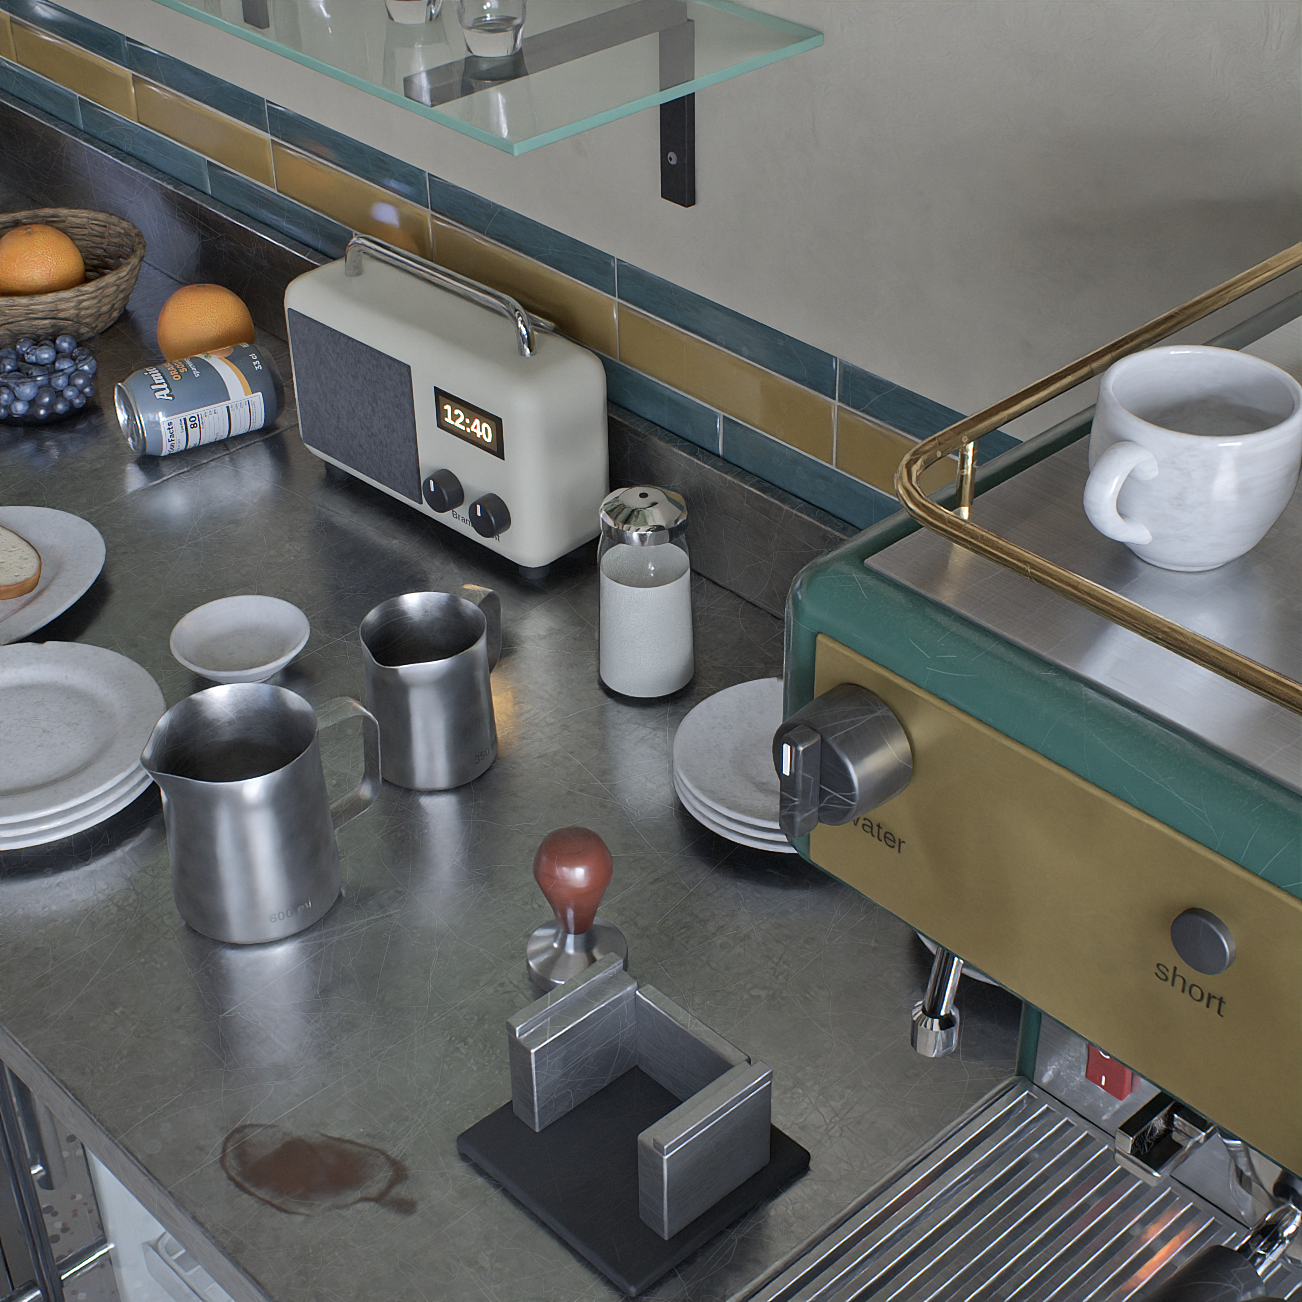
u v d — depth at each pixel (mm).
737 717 1320
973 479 724
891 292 1277
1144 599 682
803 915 1219
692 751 1289
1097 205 1139
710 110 1328
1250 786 611
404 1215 1049
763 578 1452
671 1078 1093
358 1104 1108
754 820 1232
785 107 1280
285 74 1662
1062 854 655
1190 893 622
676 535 1325
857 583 698
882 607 689
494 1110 1103
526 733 1359
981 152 1183
